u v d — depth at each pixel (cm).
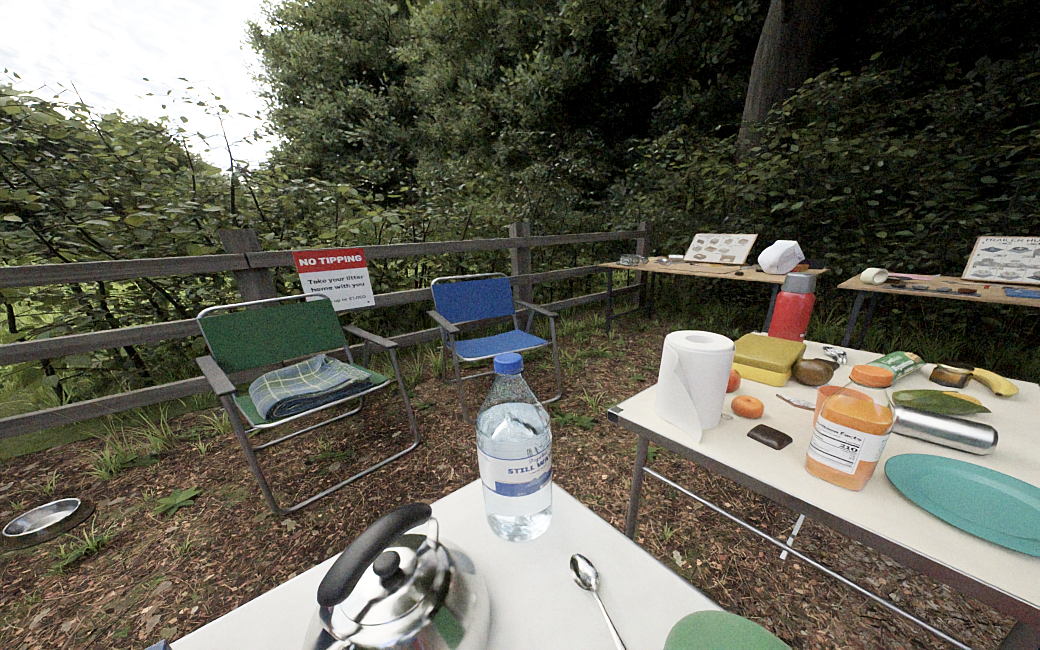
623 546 42.8
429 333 216.2
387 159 1231.8
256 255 152.9
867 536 44.5
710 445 61.3
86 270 124.0
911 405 68.0
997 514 45.6
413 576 30.7
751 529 62.6
